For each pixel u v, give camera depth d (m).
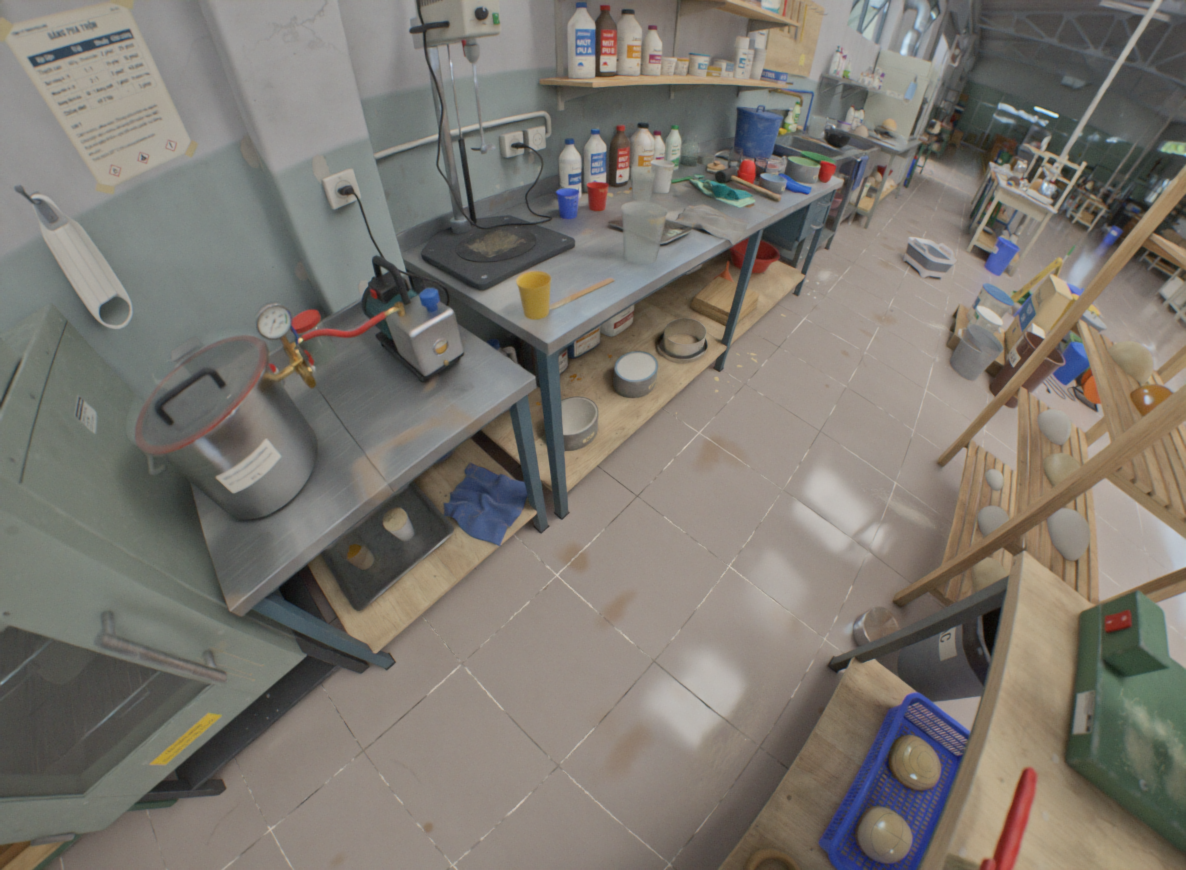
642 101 1.412
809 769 0.835
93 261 0.514
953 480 1.564
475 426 0.825
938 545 1.372
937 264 2.683
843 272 2.714
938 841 0.313
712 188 1.373
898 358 2.095
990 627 0.920
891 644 0.865
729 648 1.195
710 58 1.488
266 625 0.708
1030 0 5.454
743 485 1.565
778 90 1.932
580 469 1.418
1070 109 11.312
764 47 1.682
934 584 1.067
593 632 1.237
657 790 0.948
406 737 1.020
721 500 1.526
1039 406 1.119
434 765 0.977
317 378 0.897
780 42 1.719
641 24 1.143
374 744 0.997
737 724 1.051
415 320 0.772
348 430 0.796
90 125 0.399
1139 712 0.300
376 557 1.204
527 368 1.603
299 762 0.933
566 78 1.041
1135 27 5.223
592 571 1.362
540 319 0.879
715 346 1.829
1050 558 0.765
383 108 0.817
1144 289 4.005
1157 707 0.298
